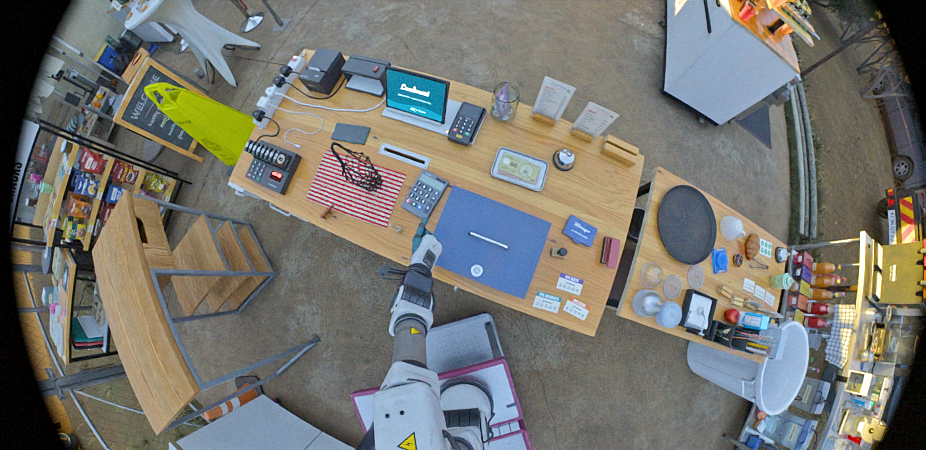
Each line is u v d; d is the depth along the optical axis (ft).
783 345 3.500
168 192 4.933
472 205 2.769
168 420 1.937
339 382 5.092
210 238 3.970
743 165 5.826
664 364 5.111
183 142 5.113
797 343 3.159
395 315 1.536
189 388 2.030
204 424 4.639
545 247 3.019
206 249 3.940
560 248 2.828
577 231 2.996
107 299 2.149
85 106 3.116
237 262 4.623
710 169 5.791
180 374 2.051
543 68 6.143
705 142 5.902
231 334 5.192
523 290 2.648
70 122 4.750
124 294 2.171
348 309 5.328
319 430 4.490
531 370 5.151
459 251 2.703
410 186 3.121
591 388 5.072
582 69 6.156
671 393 4.996
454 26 6.356
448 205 2.769
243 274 4.319
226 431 3.094
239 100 6.126
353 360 5.170
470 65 6.147
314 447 3.957
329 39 6.360
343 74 3.369
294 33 6.453
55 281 2.323
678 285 2.943
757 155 5.886
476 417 1.827
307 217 3.072
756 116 6.101
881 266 2.304
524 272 2.673
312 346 5.200
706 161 5.820
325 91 3.225
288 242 5.527
